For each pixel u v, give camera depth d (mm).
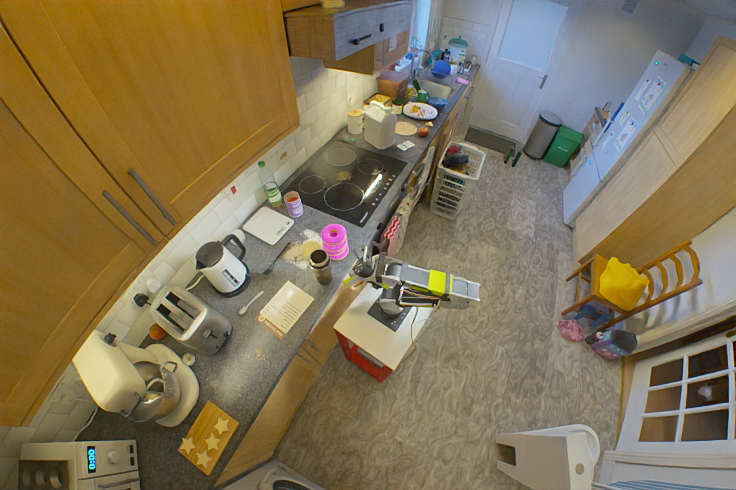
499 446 1384
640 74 1893
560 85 2517
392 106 1831
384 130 1471
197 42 416
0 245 225
